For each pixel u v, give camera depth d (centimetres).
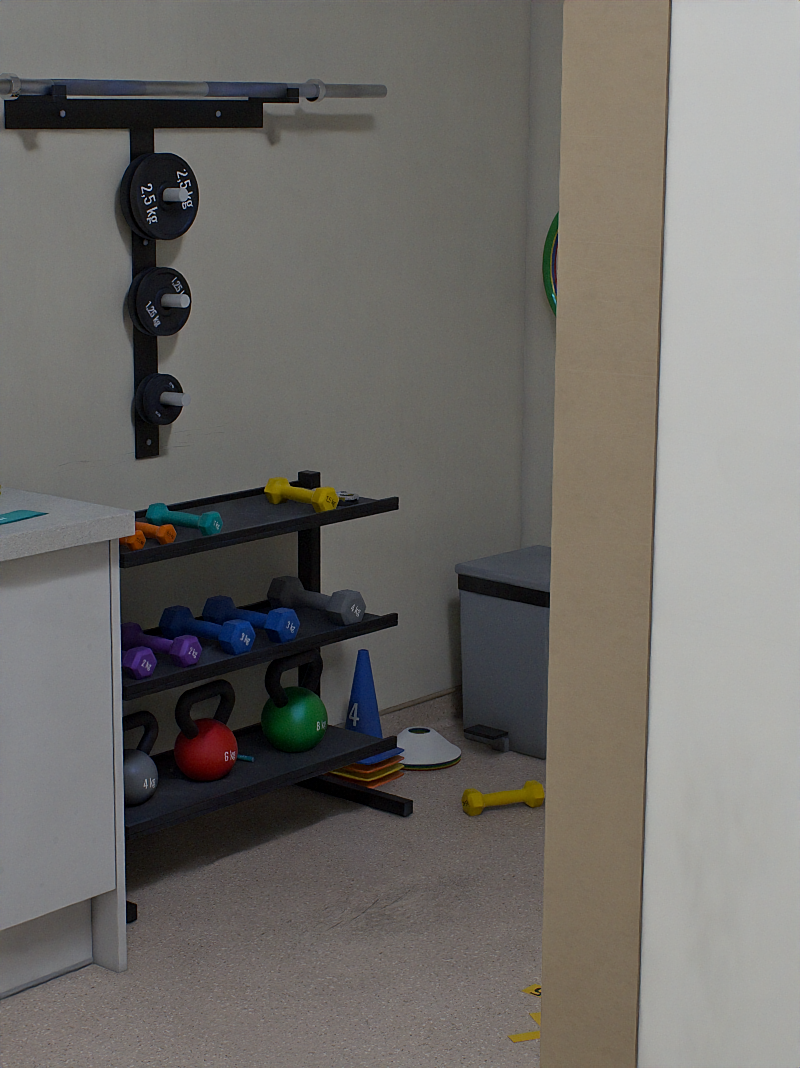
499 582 472.8
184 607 409.9
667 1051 83.8
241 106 421.0
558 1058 87.3
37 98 372.9
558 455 82.8
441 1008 343.8
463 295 484.1
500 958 364.0
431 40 463.4
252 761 418.4
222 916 381.7
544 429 504.2
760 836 79.5
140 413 407.7
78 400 399.7
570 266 81.1
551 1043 87.5
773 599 77.6
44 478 395.9
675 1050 83.6
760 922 80.0
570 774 84.7
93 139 393.8
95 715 344.4
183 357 419.1
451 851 415.6
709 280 77.3
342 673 469.4
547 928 86.7
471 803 434.7
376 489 469.8
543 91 490.0
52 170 387.4
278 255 435.8
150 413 406.2
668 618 80.7
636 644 81.7
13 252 383.1
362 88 433.1
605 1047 85.6
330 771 457.9
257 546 442.8
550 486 505.5
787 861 78.8
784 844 78.8
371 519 469.9
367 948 367.8
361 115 449.4
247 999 346.7
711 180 76.7
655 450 79.9
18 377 387.9
